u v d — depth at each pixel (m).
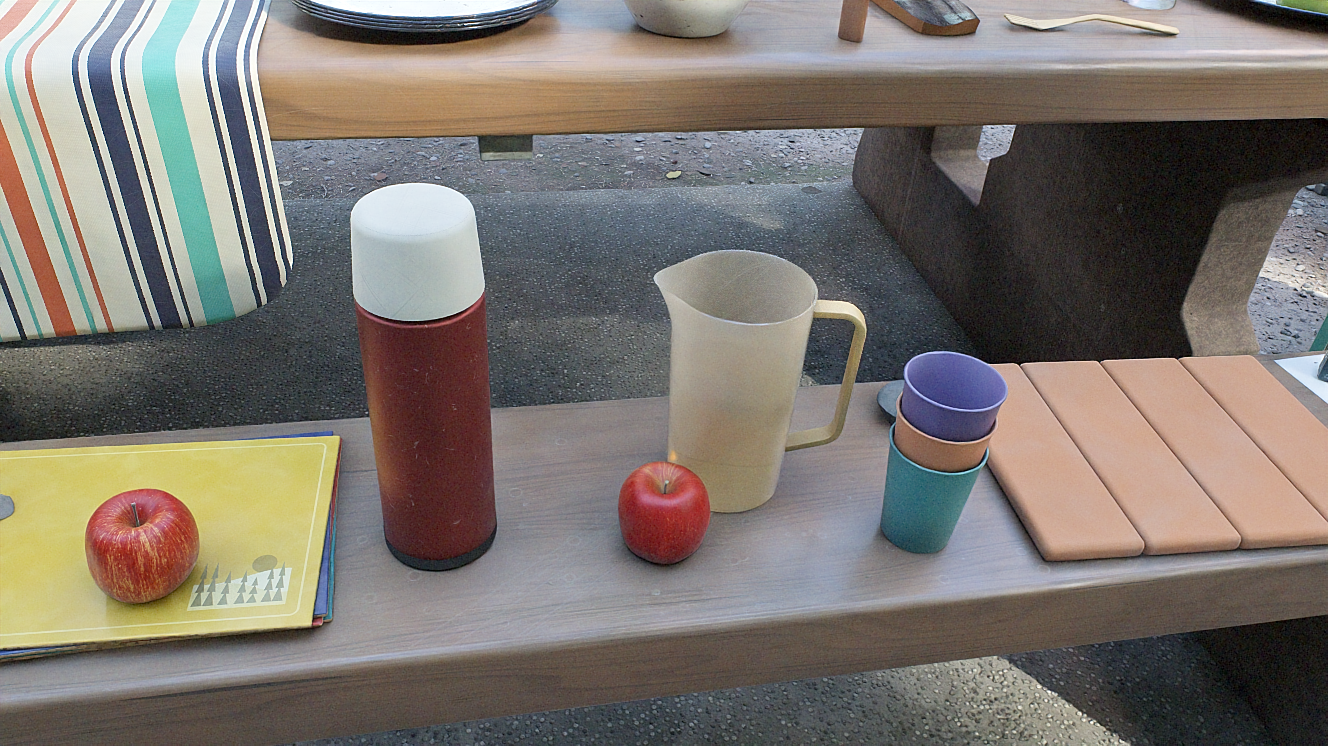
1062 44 1.030
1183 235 1.460
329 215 2.362
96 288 0.946
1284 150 1.274
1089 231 1.674
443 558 0.830
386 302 0.694
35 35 0.879
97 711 0.736
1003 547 0.897
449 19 0.895
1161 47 1.041
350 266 2.187
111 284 0.946
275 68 0.875
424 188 0.720
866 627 0.845
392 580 0.827
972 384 0.849
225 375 1.859
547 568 0.847
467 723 1.308
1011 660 1.439
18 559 0.799
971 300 2.073
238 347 1.930
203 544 0.822
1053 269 1.782
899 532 0.879
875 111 0.995
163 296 0.962
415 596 0.815
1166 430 1.016
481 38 0.946
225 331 1.970
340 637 0.779
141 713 0.745
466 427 0.769
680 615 0.815
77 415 1.747
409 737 1.288
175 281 0.955
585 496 0.919
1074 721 1.363
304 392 1.833
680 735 1.312
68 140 0.865
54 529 0.826
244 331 1.973
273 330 1.981
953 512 0.856
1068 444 0.989
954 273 2.136
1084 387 1.067
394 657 0.769
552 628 0.797
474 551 0.842
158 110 0.864
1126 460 0.974
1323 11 1.134
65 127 0.858
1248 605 0.931
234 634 0.768
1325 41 1.090
